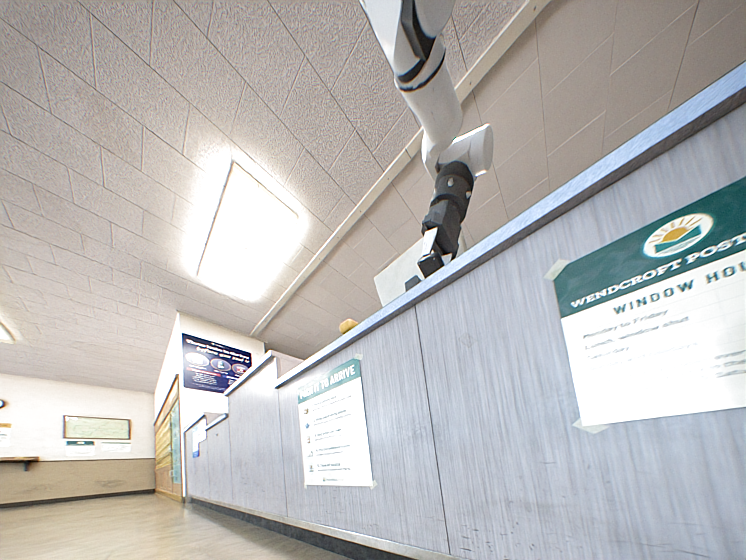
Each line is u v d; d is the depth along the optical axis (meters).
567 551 0.321
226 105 1.164
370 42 1.019
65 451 4.036
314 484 0.754
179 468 2.620
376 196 1.601
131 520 1.612
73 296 2.276
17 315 2.471
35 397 3.888
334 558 0.696
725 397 0.234
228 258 1.936
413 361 0.492
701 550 0.246
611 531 0.292
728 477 0.234
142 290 2.266
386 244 1.974
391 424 0.535
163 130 1.232
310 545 0.827
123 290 2.249
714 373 0.238
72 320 2.609
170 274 2.110
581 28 1.023
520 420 0.359
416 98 0.348
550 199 0.316
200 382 2.637
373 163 1.432
